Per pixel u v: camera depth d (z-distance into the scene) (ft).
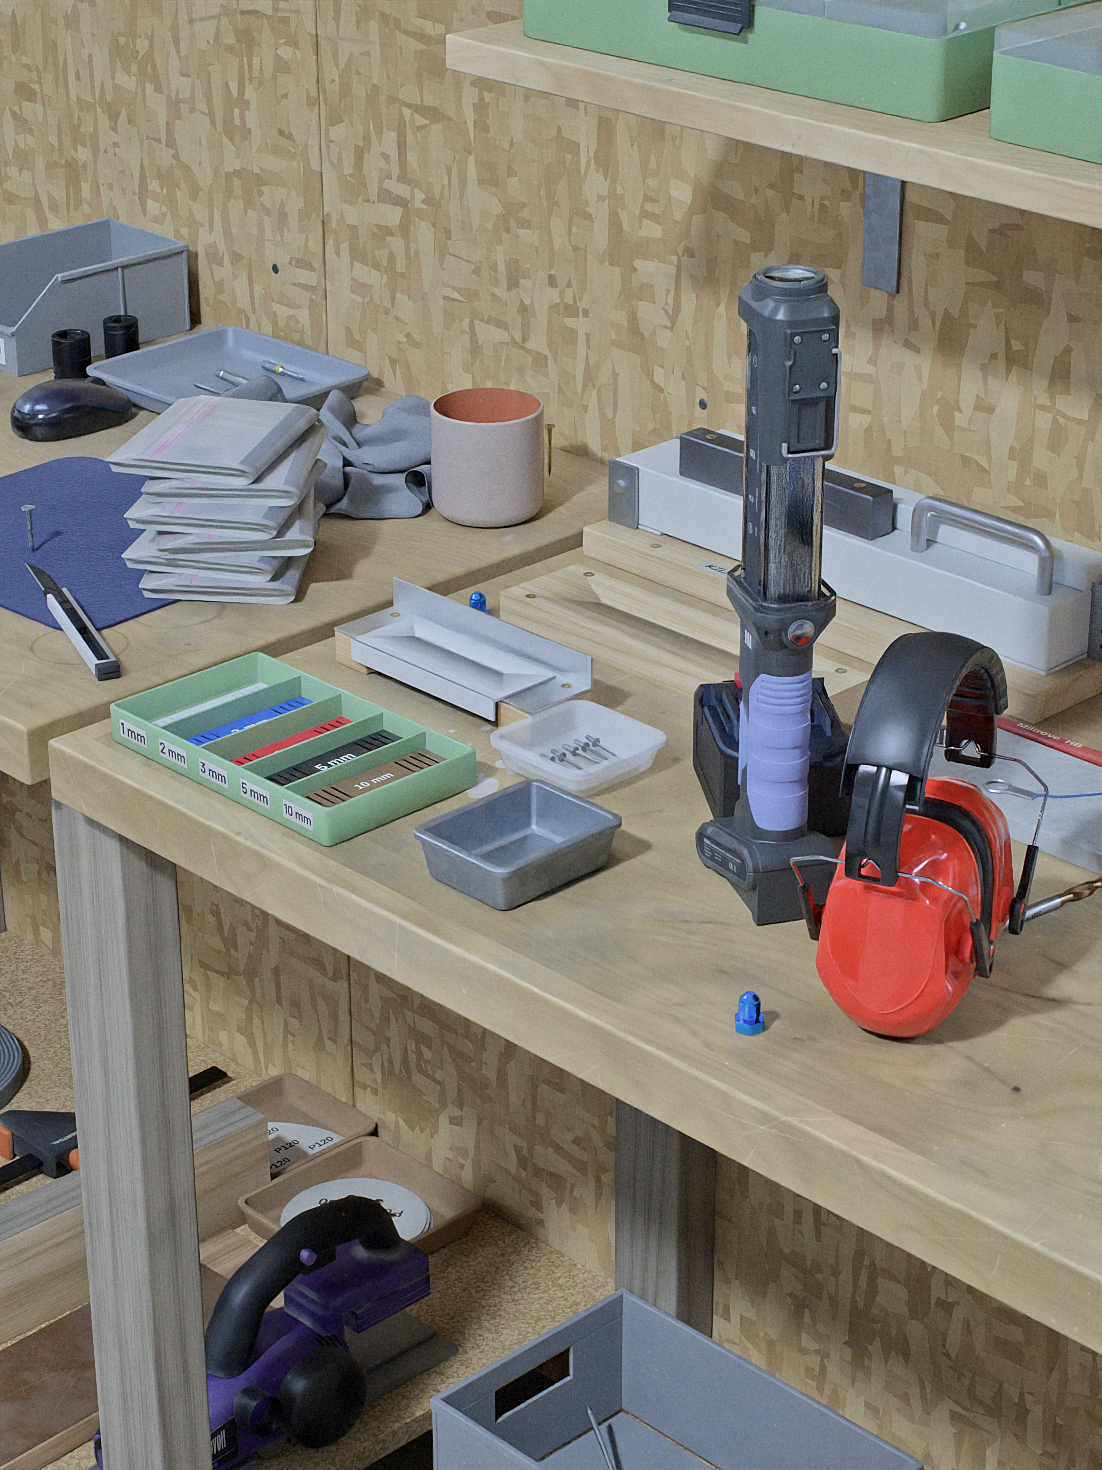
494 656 6.384
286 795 5.840
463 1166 8.975
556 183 7.479
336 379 8.155
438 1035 8.871
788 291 5.092
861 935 5.032
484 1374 7.613
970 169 5.297
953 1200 4.743
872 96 5.561
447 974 5.491
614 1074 5.235
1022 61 5.294
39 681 6.486
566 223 7.496
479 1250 8.764
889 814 4.892
